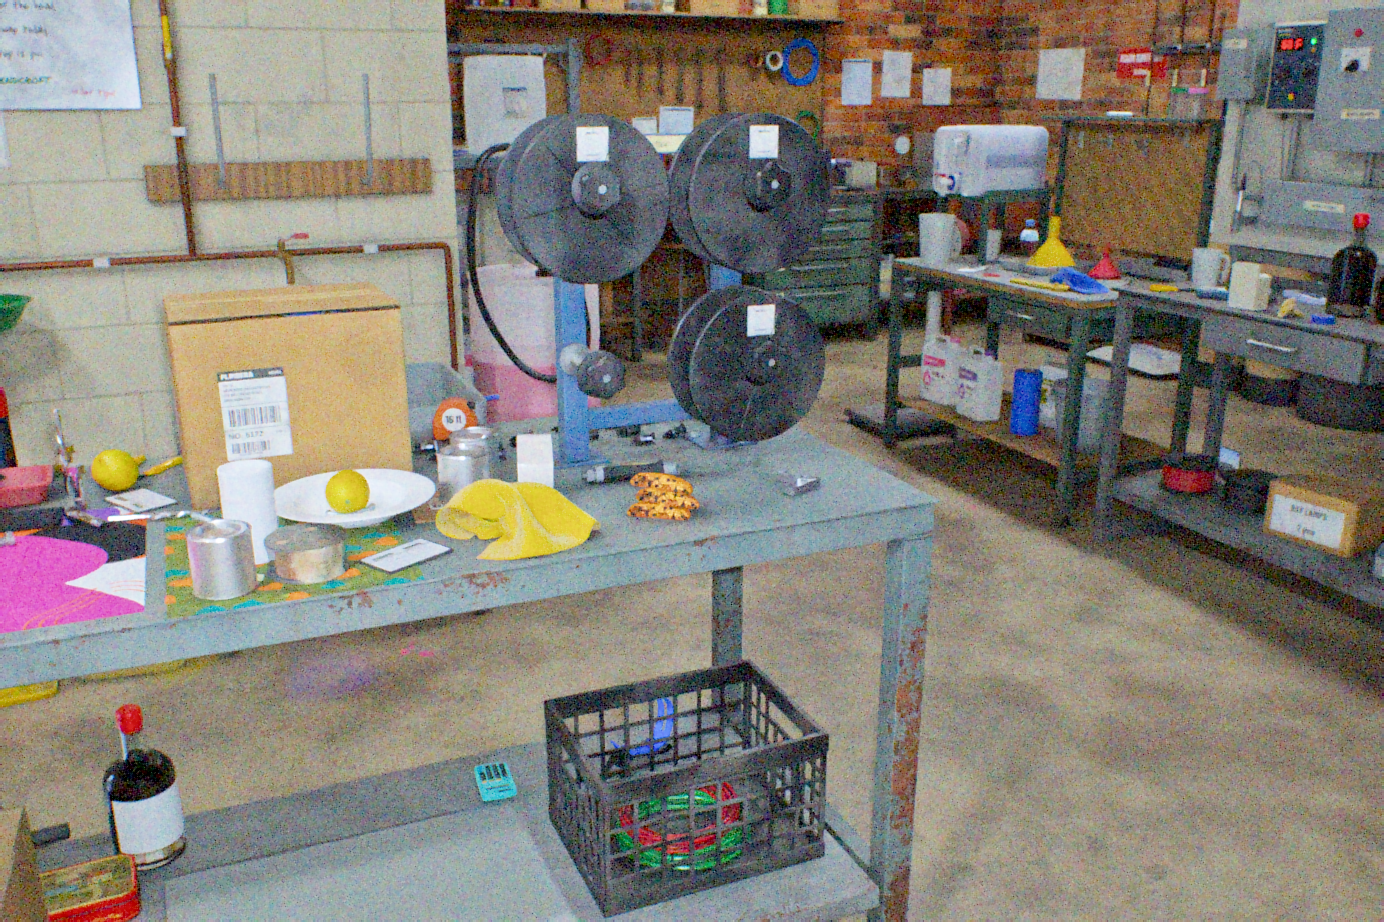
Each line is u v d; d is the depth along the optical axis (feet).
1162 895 7.198
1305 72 11.221
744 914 6.105
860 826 7.908
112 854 6.568
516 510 5.147
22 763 8.625
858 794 8.276
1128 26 22.360
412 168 11.607
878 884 6.356
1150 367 20.658
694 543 5.221
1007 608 11.318
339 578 4.744
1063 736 9.027
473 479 5.496
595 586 5.079
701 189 5.701
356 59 11.195
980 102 26.108
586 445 6.225
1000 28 25.759
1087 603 11.428
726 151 5.699
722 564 5.310
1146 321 13.292
